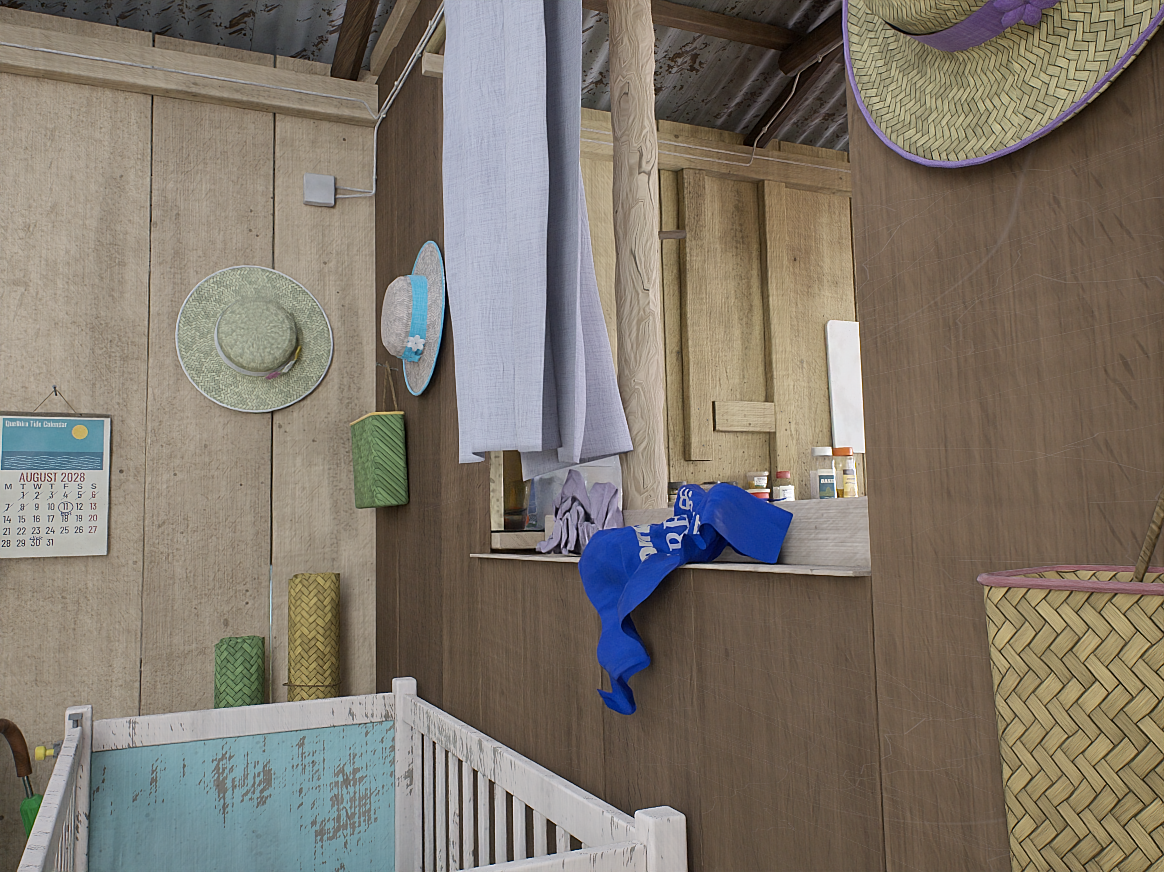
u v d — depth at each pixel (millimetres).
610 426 1454
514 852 1383
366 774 1935
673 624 1081
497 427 1363
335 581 2264
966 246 706
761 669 925
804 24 2741
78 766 1618
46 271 2199
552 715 1383
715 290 2929
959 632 704
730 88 2930
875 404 789
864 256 805
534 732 1443
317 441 2404
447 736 1674
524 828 1375
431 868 1785
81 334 2215
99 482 2179
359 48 2408
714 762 997
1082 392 617
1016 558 660
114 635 2180
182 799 1797
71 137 2249
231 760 1837
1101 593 503
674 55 2766
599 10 2511
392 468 2115
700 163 2891
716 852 990
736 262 2971
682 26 2601
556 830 1249
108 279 2250
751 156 2951
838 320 3094
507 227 1276
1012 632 554
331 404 2428
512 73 1272
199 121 2368
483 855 1509
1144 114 583
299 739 1891
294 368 2385
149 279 2312
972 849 689
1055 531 632
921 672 737
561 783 1243
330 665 2230
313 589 2225
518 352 1256
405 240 2227
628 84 1572
